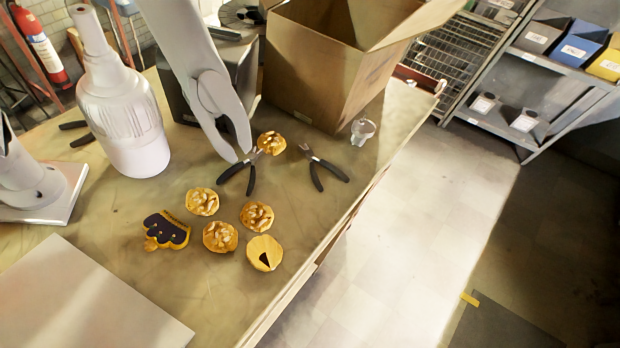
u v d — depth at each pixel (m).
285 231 0.396
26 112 1.836
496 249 1.579
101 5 1.781
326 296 1.382
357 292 1.402
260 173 0.443
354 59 0.384
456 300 1.418
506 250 1.580
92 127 0.338
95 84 0.305
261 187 0.430
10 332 0.299
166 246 0.367
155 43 2.295
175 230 0.374
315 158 0.457
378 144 0.493
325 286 1.406
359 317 1.343
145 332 0.309
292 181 0.440
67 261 0.341
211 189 0.422
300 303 1.356
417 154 1.897
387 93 0.565
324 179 0.447
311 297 1.374
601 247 1.634
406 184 1.763
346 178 0.438
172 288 0.347
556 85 1.791
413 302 1.397
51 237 0.354
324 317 1.332
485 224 1.656
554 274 1.528
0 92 1.666
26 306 0.313
